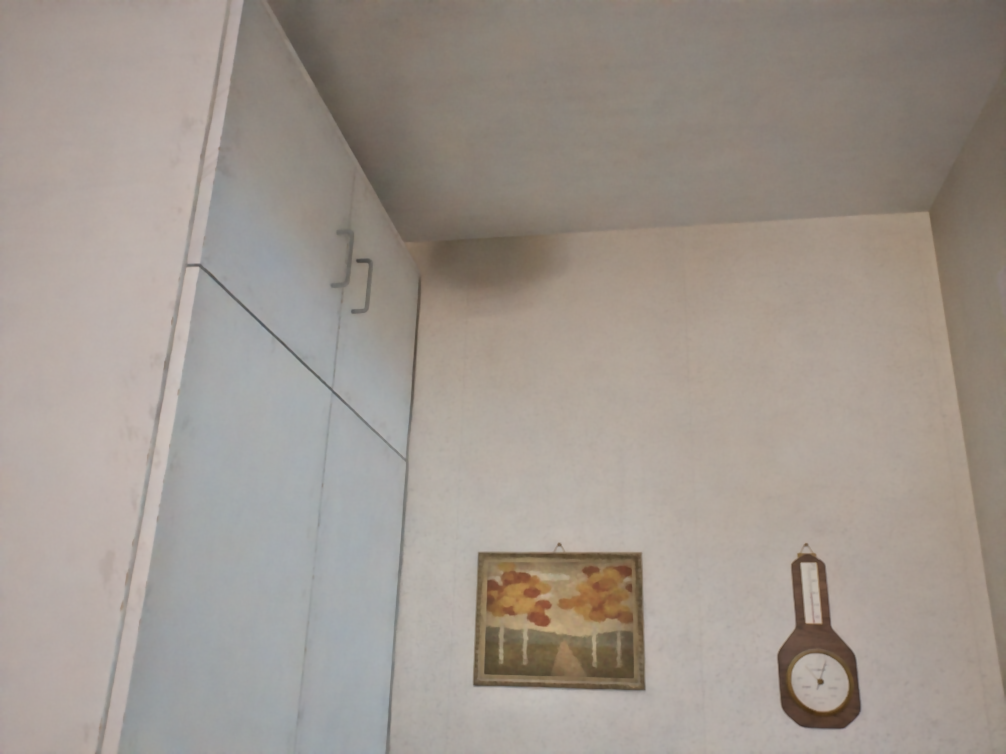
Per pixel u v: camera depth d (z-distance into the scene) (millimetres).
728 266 2115
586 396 2062
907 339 1981
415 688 1899
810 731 1744
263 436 1314
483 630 1906
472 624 1926
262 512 1304
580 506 1975
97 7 1331
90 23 1322
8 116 1285
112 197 1201
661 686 1818
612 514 1957
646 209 2105
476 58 1631
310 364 1501
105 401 1091
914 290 2018
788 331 2034
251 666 1255
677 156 1900
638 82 1680
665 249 2159
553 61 1633
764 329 2046
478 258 2238
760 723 1764
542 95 1724
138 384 1092
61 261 1178
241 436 1246
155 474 1053
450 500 2031
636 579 1887
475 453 2060
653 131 1821
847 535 1859
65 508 1050
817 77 1653
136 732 981
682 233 2166
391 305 1970
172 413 1078
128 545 1020
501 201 2091
